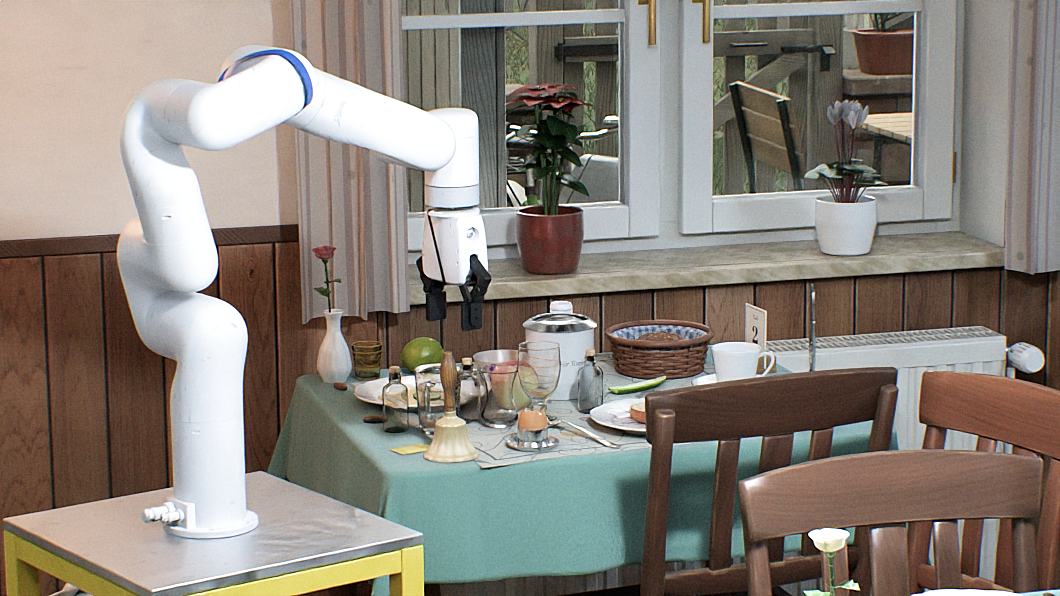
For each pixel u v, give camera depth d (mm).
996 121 5057
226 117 3411
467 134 3725
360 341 4526
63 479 4625
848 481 3364
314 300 4603
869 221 4966
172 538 3562
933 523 3401
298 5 4497
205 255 3502
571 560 3990
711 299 4907
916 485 3388
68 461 4621
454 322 4773
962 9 5153
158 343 3578
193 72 4560
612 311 4855
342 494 4150
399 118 3600
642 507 4032
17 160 4503
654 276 4829
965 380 3839
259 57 3480
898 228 5203
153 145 3475
